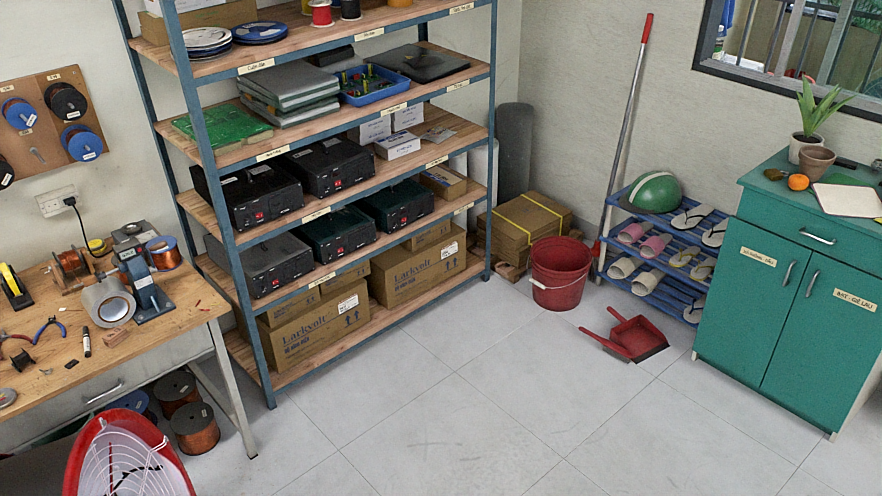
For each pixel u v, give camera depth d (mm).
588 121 3236
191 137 2115
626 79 2971
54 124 2058
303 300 2617
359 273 2787
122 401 2542
